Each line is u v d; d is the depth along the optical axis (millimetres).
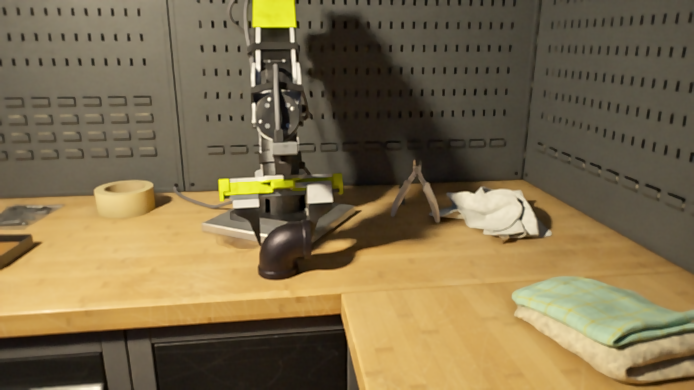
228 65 1108
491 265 794
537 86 1190
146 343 703
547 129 1153
